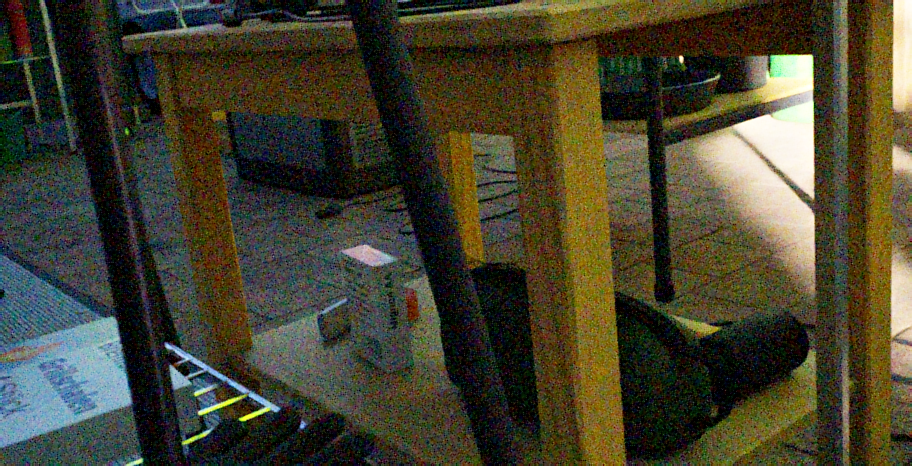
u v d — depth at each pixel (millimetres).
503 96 556
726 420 749
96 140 248
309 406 885
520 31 494
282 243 2066
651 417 679
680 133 1432
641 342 682
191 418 640
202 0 4584
